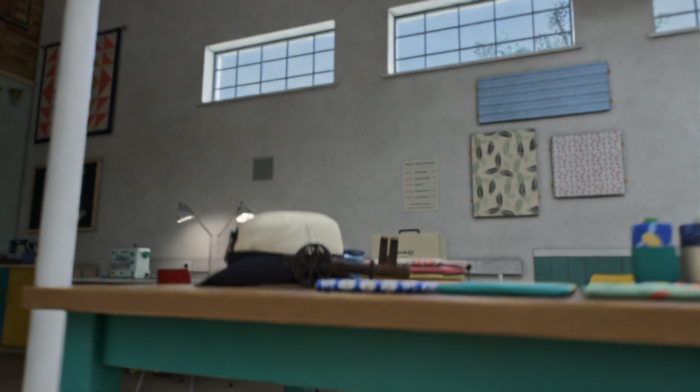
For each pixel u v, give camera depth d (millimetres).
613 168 3427
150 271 4935
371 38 4358
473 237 3759
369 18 4397
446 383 523
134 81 5424
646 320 412
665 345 453
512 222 3665
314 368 583
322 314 526
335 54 4478
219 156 4815
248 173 4652
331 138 4364
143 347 686
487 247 3708
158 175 5084
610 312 423
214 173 4808
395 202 4044
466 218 3801
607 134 3474
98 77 5612
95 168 5437
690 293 454
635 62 3505
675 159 3320
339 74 4430
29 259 5064
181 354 660
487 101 3839
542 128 3683
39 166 5790
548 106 3657
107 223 5262
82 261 5321
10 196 5767
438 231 3870
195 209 4832
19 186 5869
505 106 3780
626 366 462
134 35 5533
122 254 4490
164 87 5237
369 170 4176
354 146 4265
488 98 3840
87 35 1862
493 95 3828
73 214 1772
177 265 4765
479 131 3863
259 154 4636
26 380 1646
